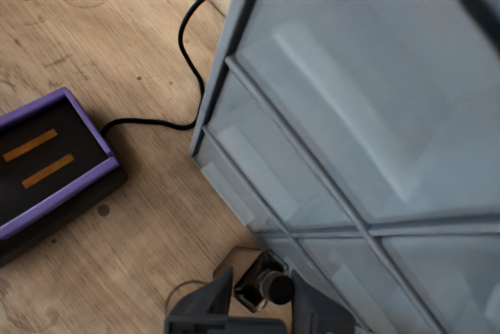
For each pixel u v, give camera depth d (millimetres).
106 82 307
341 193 134
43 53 290
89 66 305
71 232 252
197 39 367
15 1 296
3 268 225
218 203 313
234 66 134
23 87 273
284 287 169
